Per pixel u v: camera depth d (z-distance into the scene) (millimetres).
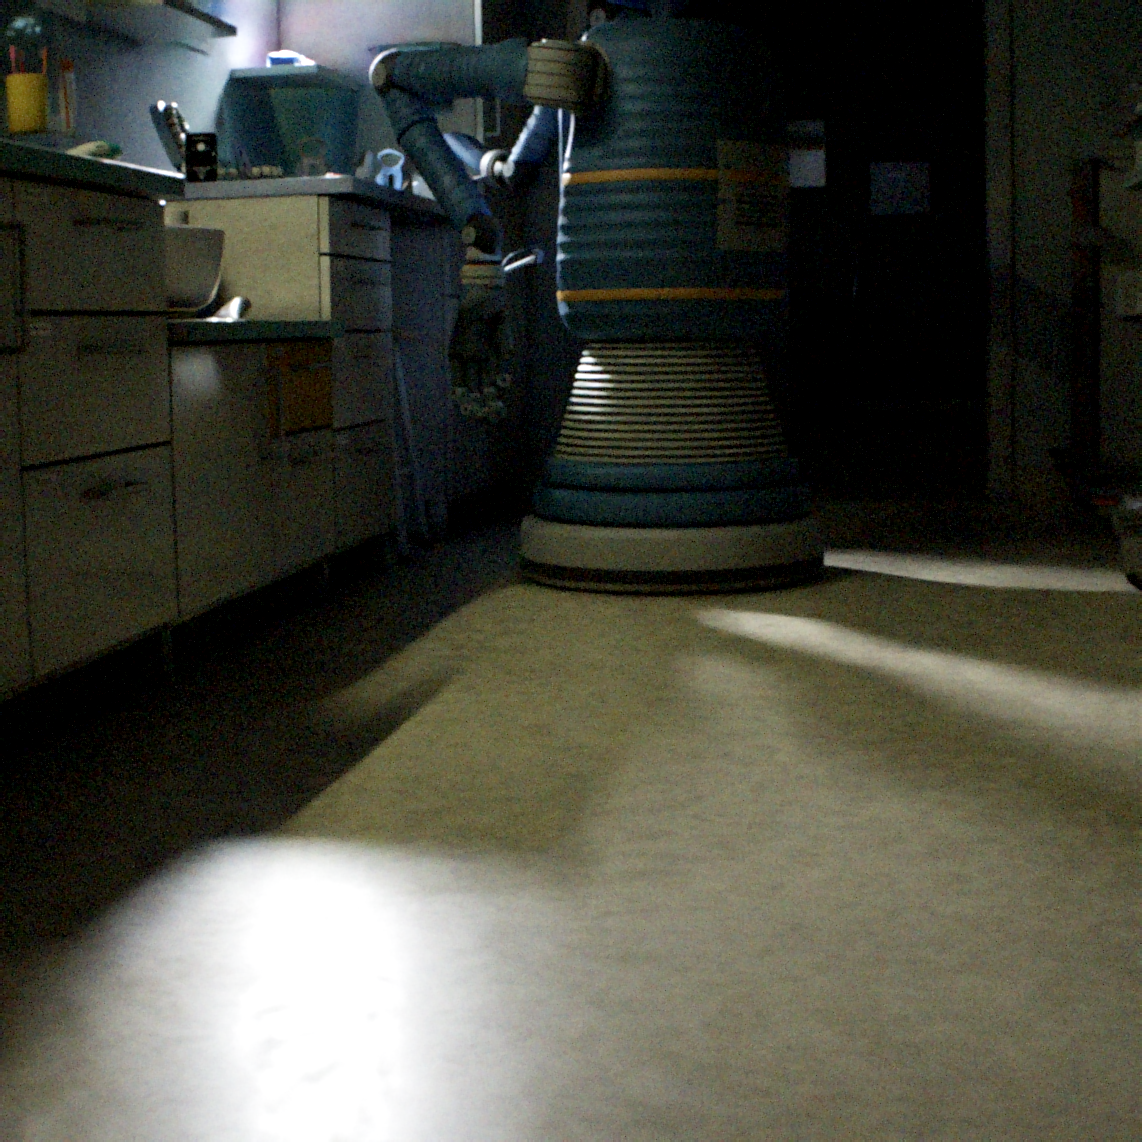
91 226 2262
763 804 1921
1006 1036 1266
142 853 1761
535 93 3362
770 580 3481
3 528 2038
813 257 10644
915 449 7422
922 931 1500
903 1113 1144
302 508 3163
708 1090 1190
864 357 10677
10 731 2187
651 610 3261
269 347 2974
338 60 4654
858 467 6498
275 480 3015
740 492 3470
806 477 6089
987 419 5211
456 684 2604
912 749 2157
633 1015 1328
